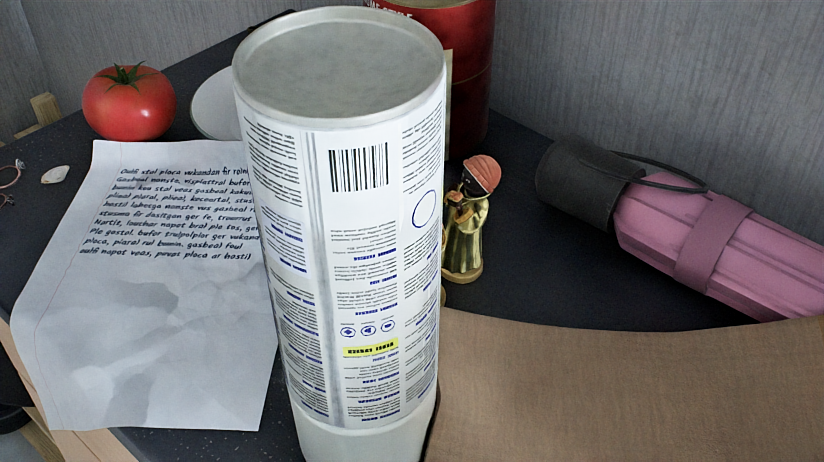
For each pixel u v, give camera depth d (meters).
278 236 0.270
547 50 0.547
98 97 0.522
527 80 0.573
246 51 0.261
